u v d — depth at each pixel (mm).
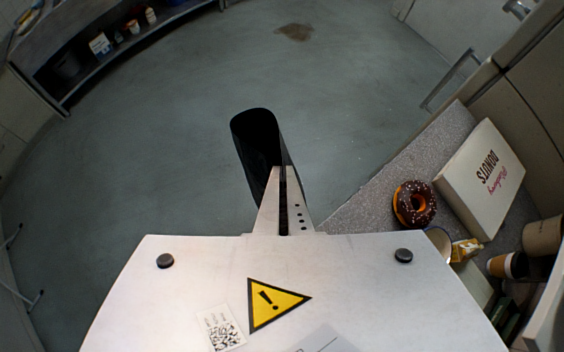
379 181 527
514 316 462
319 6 1939
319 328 51
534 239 503
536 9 284
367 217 503
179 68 1558
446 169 504
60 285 1022
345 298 60
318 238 84
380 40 1906
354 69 1753
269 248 78
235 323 51
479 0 1287
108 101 1412
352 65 1762
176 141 1414
